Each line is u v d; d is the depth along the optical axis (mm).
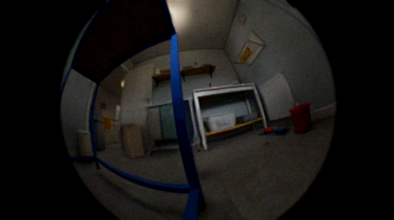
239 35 1198
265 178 192
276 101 804
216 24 1256
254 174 265
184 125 232
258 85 1209
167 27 321
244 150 637
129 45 328
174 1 590
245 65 1417
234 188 224
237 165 429
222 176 356
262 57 914
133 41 317
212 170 455
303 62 268
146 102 1379
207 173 428
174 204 162
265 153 415
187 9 830
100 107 1810
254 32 805
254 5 381
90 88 480
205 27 1335
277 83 730
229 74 1803
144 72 1563
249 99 1560
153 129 1066
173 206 148
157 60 1873
